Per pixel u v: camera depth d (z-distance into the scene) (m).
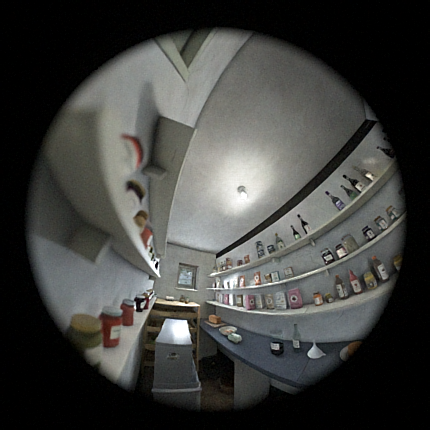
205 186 0.948
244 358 0.289
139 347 0.353
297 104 0.277
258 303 0.805
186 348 0.296
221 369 0.451
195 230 1.582
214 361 0.623
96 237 0.088
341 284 0.253
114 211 0.066
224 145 0.636
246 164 0.755
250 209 1.194
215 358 0.706
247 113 0.427
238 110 0.417
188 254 2.092
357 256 0.236
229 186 0.945
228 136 0.578
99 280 0.126
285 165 0.708
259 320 0.739
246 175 0.840
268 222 1.334
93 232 0.087
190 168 0.792
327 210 0.562
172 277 1.599
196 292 1.633
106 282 0.156
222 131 0.549
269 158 0.685
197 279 1.892
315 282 0.478
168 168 0.301
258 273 1.030
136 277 0.456
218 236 1.728
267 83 0.222
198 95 0.248
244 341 0.529
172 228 1.550
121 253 0.207
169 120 0.177
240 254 1.605
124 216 0.081
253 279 1.143
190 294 1.552
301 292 0.547
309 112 0.286
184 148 0.251
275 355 0.238
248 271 1.286
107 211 0.066
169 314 0.897
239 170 0.805
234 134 0.563
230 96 0.340
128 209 0.086
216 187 0.957
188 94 0.188
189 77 0.114
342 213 0.339
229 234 1.672
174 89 0.121
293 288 0.636
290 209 1.033
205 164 0.767
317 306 0.321
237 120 0.477
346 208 0.307
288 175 0.783
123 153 0.071
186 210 1.218
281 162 0.694
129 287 0.342
